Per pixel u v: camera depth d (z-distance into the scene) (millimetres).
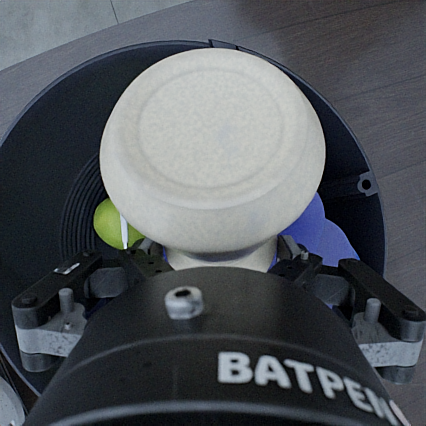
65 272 132
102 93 345
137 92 108
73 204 419
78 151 389
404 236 500
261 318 55
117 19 1293
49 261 395
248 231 97
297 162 95
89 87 329
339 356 51
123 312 63
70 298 116
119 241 409
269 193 93
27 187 354
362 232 339
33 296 108
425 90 493
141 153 101
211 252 100
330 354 50
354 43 483
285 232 309
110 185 105
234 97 108
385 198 495
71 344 105
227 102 107
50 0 1271
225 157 100
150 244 175
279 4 474
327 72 483
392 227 498
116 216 401
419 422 517
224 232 95
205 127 104
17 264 354
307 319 59
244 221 94
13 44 1270
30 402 475
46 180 374
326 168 360
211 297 61
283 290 69
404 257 501
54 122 337
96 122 376
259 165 98
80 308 120
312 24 479
